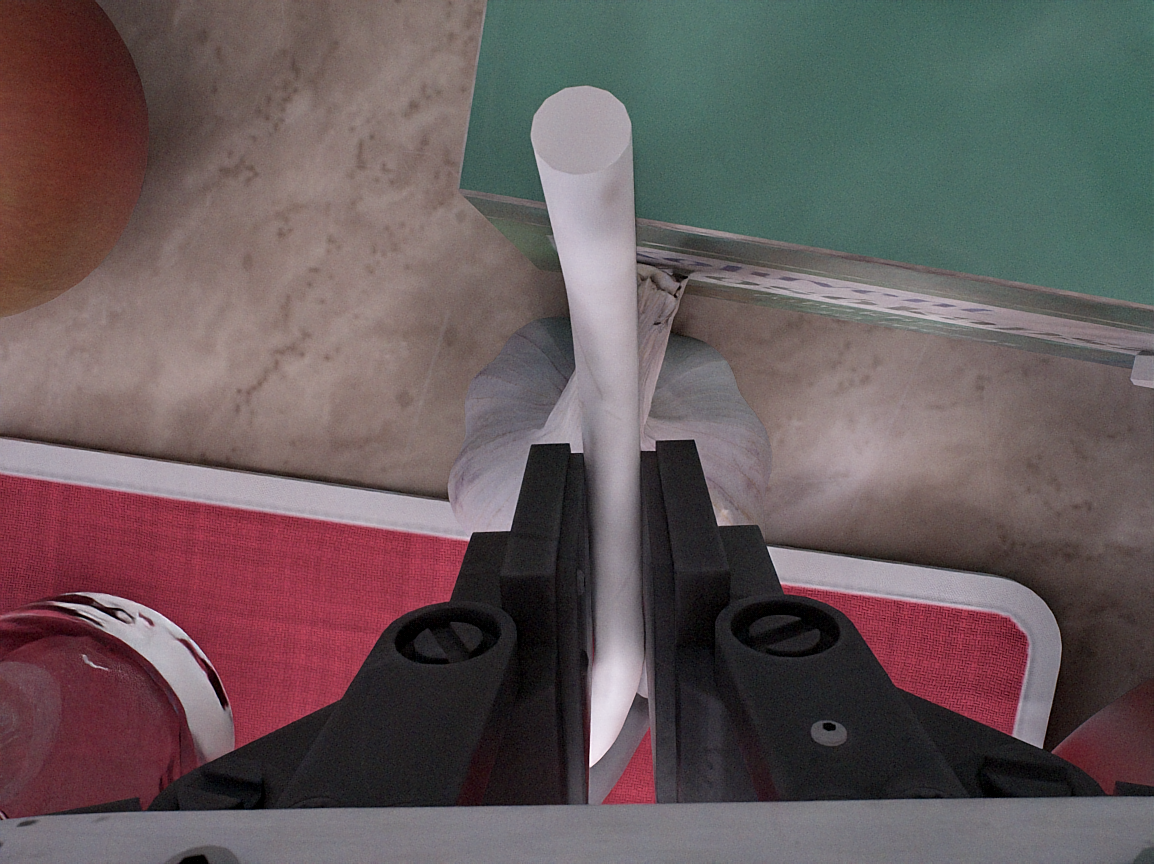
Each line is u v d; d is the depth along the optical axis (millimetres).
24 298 149
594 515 115
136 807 71
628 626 119
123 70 149
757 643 79
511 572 85
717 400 152
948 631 190
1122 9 80
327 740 66
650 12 81
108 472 190
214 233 187
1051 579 192
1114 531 190
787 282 121
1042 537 191
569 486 108
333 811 50
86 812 71
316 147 185
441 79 183
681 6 81
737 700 71
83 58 138
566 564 89
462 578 102
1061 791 63
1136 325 99
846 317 176
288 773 71
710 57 81
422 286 188
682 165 82
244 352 190
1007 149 81
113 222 154
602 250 74
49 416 192
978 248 82
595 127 63
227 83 184
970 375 188
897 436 189
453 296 188
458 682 73
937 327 160
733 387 160
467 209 186
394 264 187
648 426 142
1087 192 82
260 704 194
